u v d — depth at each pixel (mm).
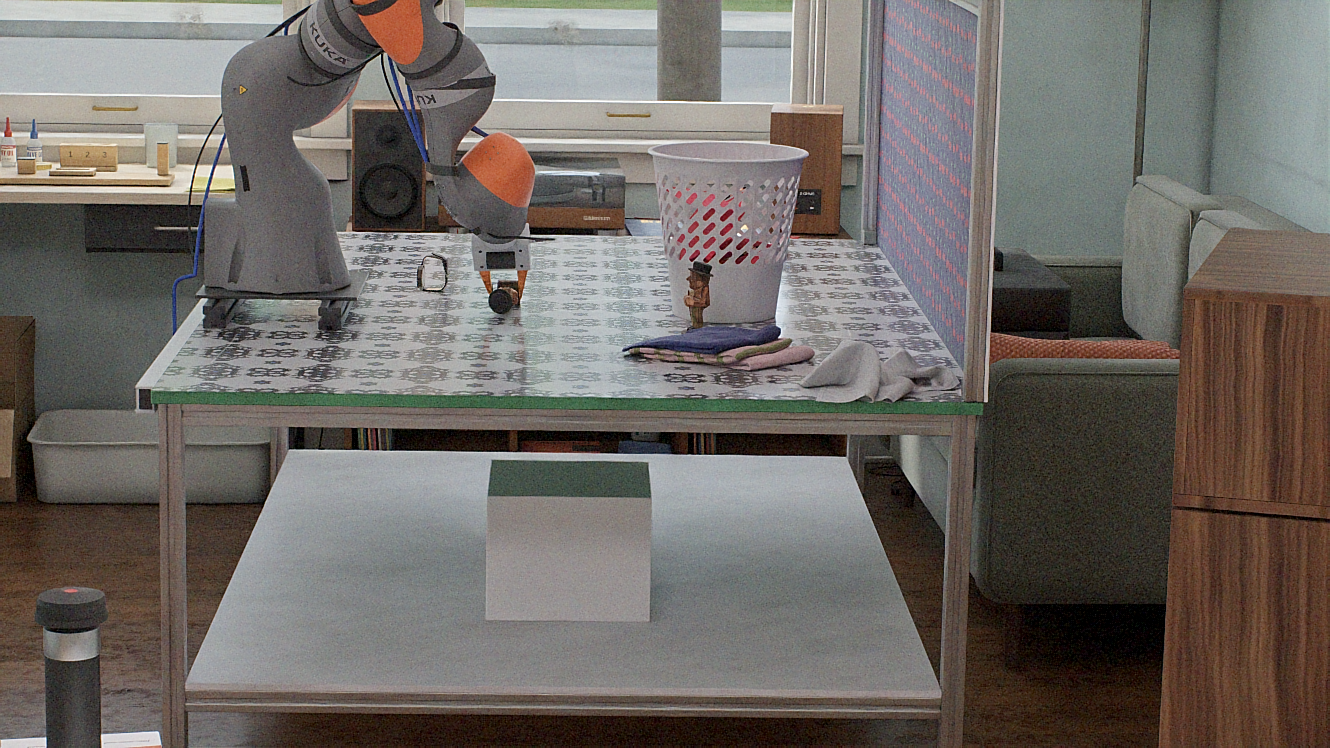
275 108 5160
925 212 5407
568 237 6264
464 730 5204
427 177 7173
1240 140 7047
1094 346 5848
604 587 5058
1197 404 4157
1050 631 5908
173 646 4669
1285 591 4170
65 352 7206
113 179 6651
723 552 5556
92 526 6592
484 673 4757
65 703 2261
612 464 5277
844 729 5254
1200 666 4224
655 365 4861
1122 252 7350
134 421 7114
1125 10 7233
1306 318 4093
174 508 4618
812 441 7212
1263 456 4144
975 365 4609
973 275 4574
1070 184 7307
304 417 4604
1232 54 7124
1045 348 5835
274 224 5206
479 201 5035
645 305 5438
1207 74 7279
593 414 4609
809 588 5314
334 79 5097
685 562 5478
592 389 4652
